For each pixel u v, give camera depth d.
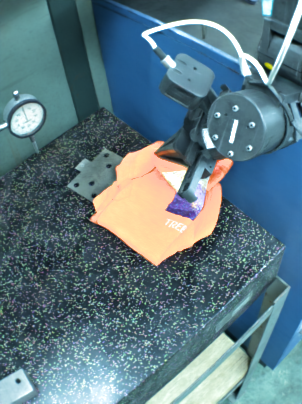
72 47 0.833
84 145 0.712
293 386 1.263
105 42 0.848
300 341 1.349
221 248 0.578
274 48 0.390
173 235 0.571
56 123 0.930
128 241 0.577
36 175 0.684
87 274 0.574
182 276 0.560
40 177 0.681
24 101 0.548
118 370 0.494
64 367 0.501
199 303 0.536
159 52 0.430
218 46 0.645
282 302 0.702
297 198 0.676
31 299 0.558
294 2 0.343
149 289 0.554
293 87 0.407
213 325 0.544
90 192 0.652
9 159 0.894
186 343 0.509
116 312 0.539
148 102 0.868
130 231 0.579
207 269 0.562
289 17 0.358
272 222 0.777
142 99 0.879
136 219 0.590
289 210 0.713
